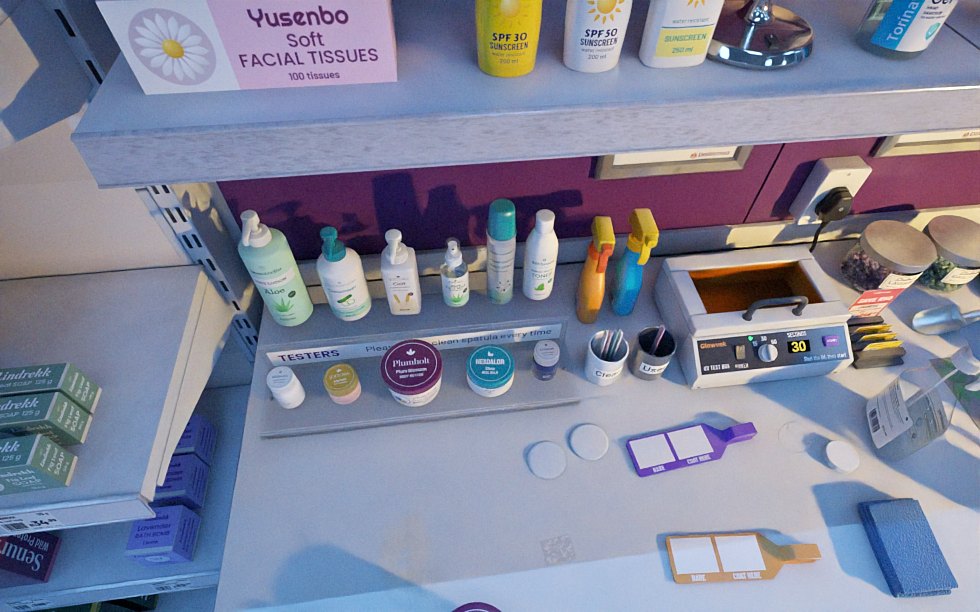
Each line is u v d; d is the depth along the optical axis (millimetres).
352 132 448
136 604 1052
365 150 460
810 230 1008
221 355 988
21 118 468
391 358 772
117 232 734
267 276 722
